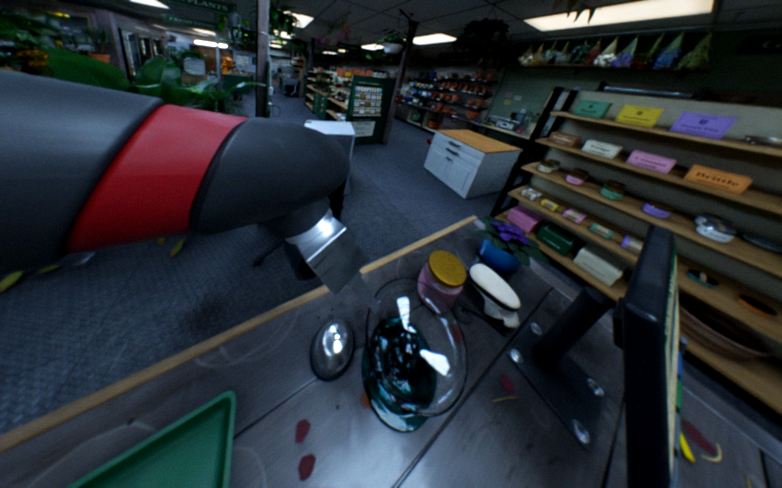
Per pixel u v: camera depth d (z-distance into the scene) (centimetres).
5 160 5.1
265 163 9.8
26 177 5.2
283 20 265.5
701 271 102.8
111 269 104.0
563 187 157.5
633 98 128.5
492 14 219.7
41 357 72.9
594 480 26.9
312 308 42.2
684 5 151.9
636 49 233.3
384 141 345.1
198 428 26.9
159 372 31.4
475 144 214.2
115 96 7.7
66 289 93.5
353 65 980.6
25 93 6.0
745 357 85.6
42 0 383.5
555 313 47.1
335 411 29.8
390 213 173.2
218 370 32.3
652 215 103.8
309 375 33.0
